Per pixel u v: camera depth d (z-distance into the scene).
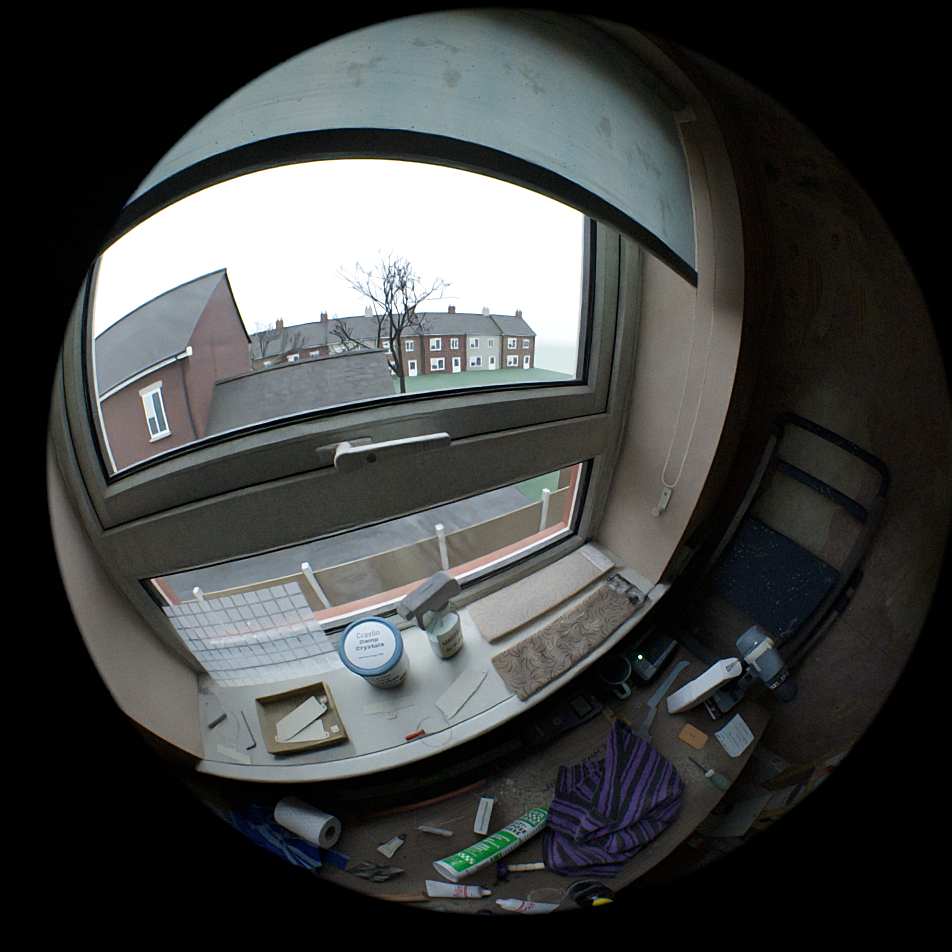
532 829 0.140
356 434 0.277
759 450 0.496
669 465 0.447
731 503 0.589
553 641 0.400
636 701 0.407
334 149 0.058
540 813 0.179
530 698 0.312
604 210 0.162
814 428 0.332
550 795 0.231
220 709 0.138
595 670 0.453
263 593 0.255
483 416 0.360
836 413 0.283
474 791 0.243
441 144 0.085
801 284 0.264
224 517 0.195
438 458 0.328
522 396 0.385
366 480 0.286
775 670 0.215
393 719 0.260
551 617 0.456
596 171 0.142
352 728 0.228
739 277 0.240
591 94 0.083
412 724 0.258
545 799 0.223
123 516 0.094
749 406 0.498
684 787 0.166
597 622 0.430
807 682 0.251
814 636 0.274
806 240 0.186
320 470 0.260
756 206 0.232
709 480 0.412
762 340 0.419
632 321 0.423
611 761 0.273
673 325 0.371
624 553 0.580
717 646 0.617
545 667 0.355
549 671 0.348
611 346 0.443
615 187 0.159
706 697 0.299
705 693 0.291
